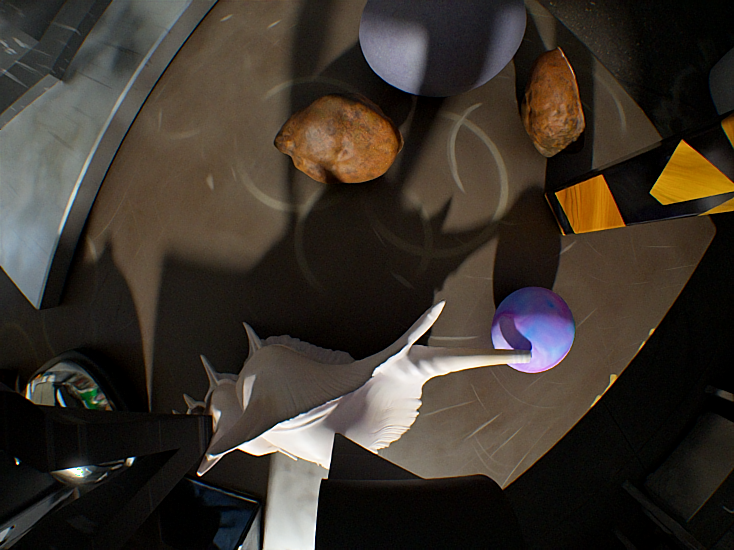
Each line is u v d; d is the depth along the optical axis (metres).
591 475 0.874
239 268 0.135
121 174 0.136
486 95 0.130
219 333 0.137
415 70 0.094
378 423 0.105
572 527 0.883
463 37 0.081
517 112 0.130
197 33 0.132
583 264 0.131
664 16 0.803
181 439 0.074
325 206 0.134
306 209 0.134
